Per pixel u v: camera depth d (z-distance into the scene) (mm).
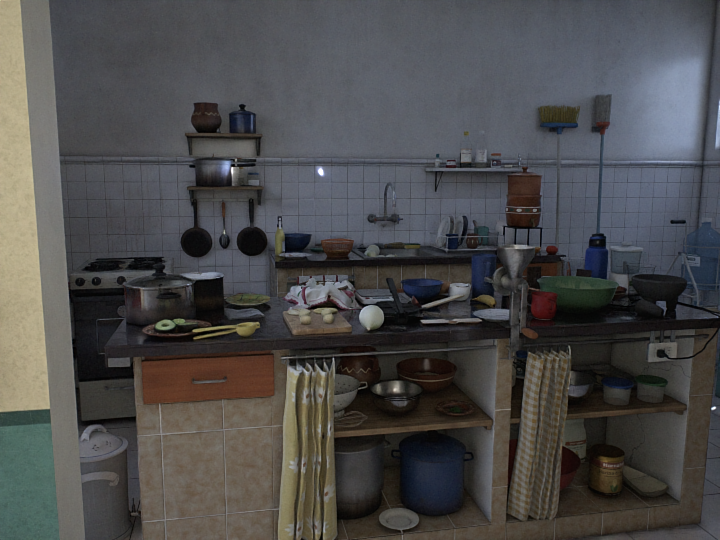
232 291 4254
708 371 2465
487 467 2398
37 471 917
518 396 2571
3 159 847
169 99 4003
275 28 4063
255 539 2205
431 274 3908
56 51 3838
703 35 4649
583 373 2559
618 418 2932
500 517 2383
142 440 2076
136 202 4050
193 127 4056
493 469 2347
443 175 4418
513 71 4411
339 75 4185
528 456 2306
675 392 2549
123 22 3885
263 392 2112
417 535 2326
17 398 897
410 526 2325
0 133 842
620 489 2581
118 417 3563
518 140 4494
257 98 4106
